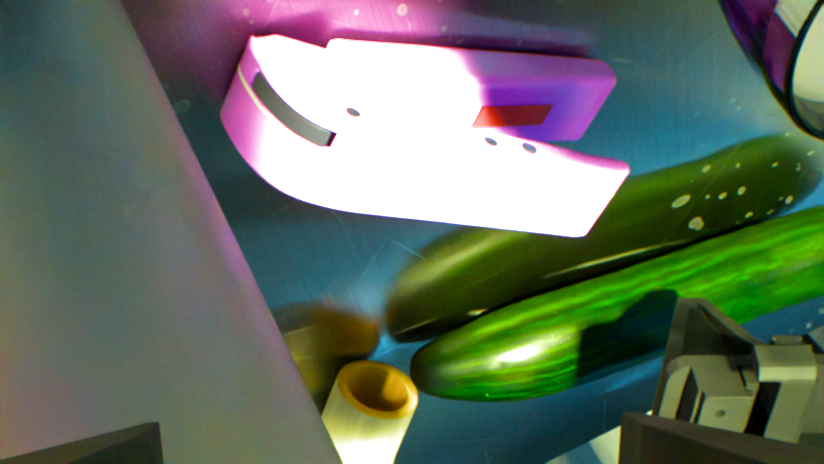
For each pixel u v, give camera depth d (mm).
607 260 522
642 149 469
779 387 374
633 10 406
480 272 496
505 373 499
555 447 646
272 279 451
